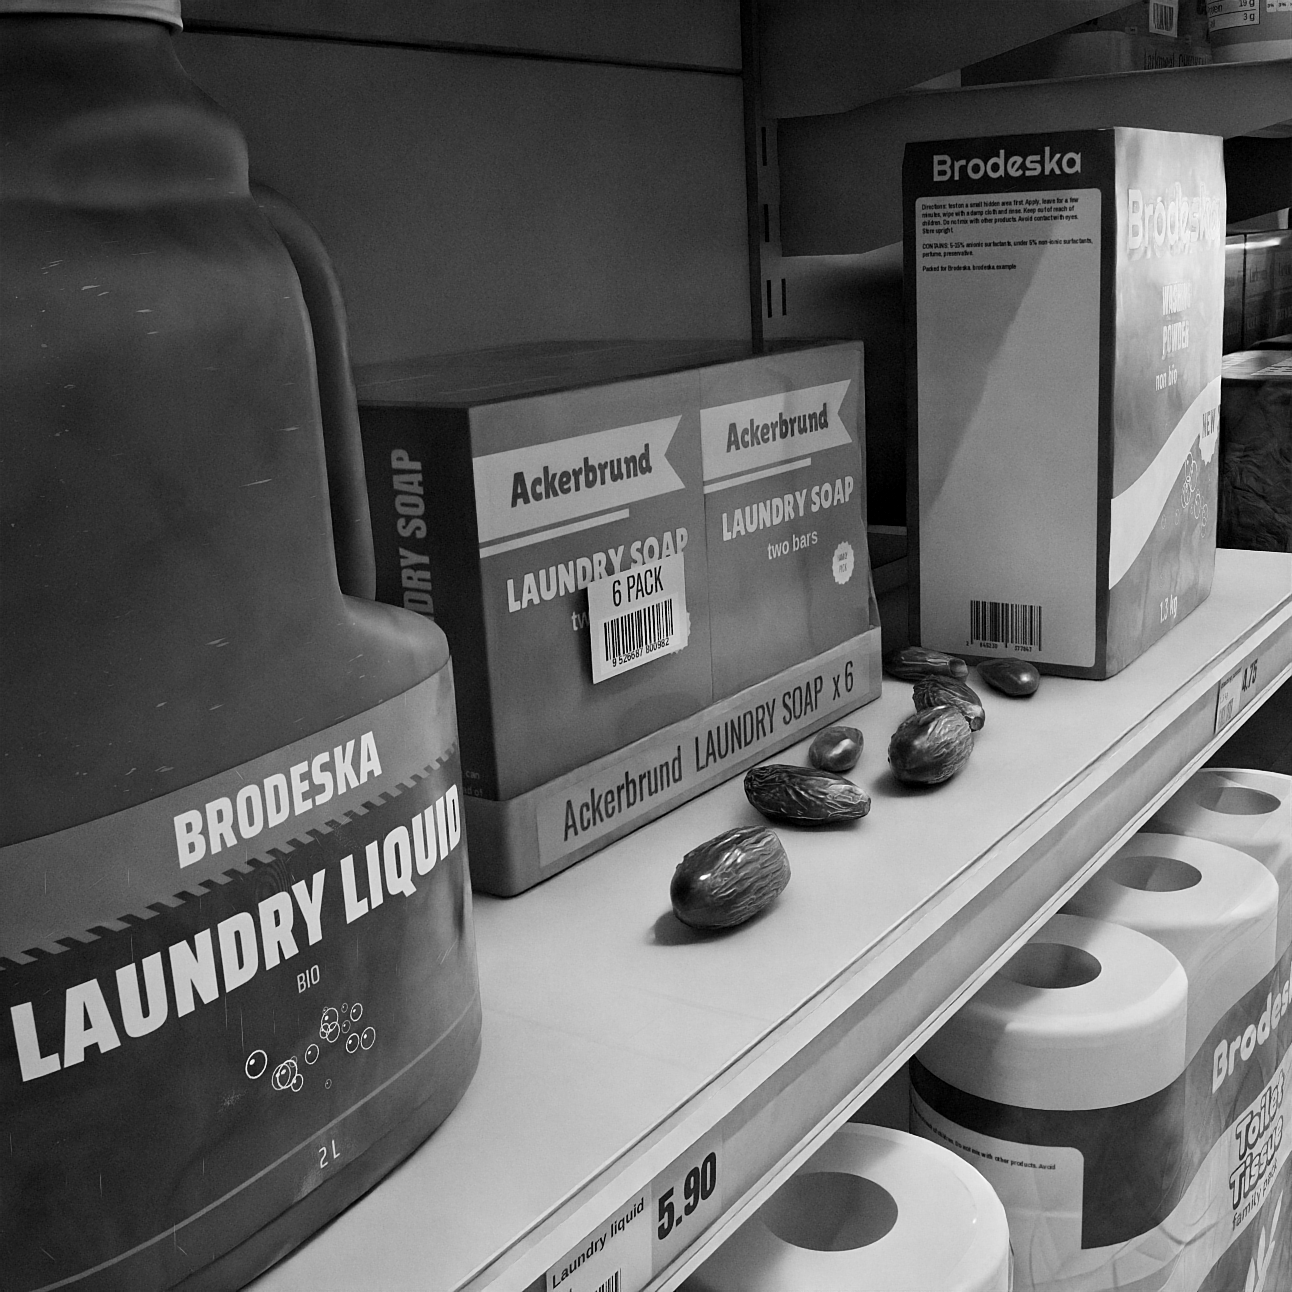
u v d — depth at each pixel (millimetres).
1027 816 557
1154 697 680
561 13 892
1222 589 863
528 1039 418
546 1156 364
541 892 511
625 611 541
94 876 278
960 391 708
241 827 305
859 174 1054
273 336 302
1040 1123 601
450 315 843
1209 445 817
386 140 791
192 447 287
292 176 744
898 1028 479
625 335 972
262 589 305
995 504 712
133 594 279
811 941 466
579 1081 396
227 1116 308
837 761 599
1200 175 758
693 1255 386
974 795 577
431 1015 364
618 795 545
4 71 276
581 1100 387
